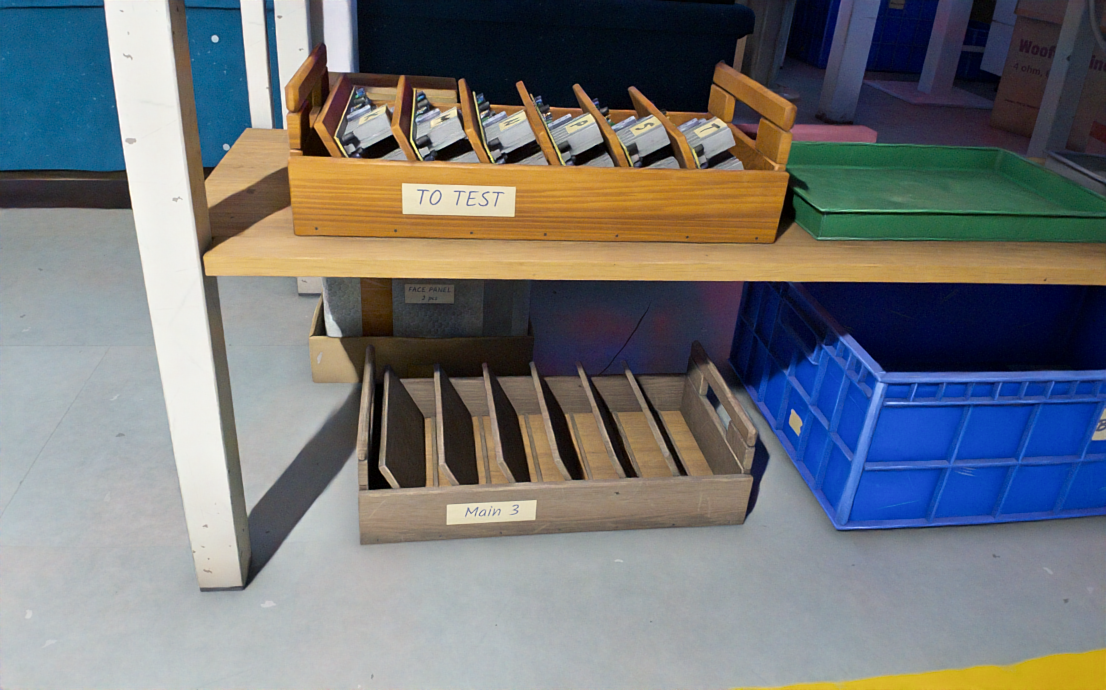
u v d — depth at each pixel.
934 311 1.311
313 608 0.826
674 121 0.956
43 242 1.576
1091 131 2.555
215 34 1.405
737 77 0.864
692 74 1.543
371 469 0.946
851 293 1.276
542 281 1.574
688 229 0.770
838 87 2.912
